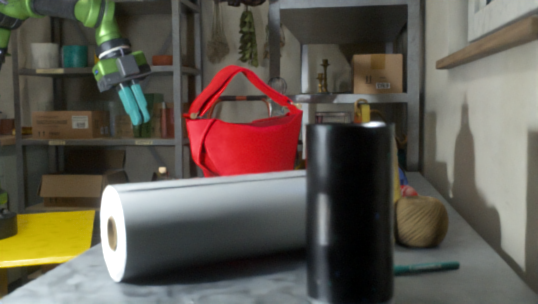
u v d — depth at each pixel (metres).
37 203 3.426
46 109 3.558
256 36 3.346
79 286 0.713
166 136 3.168
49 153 3.577
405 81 2.307
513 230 0.837
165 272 0.736
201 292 0.685
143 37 3.440
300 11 1.940
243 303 0.646
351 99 1.868
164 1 2.961
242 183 0.786
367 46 3.263
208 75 3.402
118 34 1.107
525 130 0.779
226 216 0.743
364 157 0.601
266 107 3.368
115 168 3.400
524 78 0.783
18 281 3.348
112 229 0.748
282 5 1.877
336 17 2.088
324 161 0.613
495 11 1.096
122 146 3.508
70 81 3.523
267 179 0.809
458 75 1.266
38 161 3.438
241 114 3.392
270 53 1.891
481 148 1.043
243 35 3.101
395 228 0.881
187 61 3.413
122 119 3.298
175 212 0.713
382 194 0.614
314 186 0.626
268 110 3.095
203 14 3.380
